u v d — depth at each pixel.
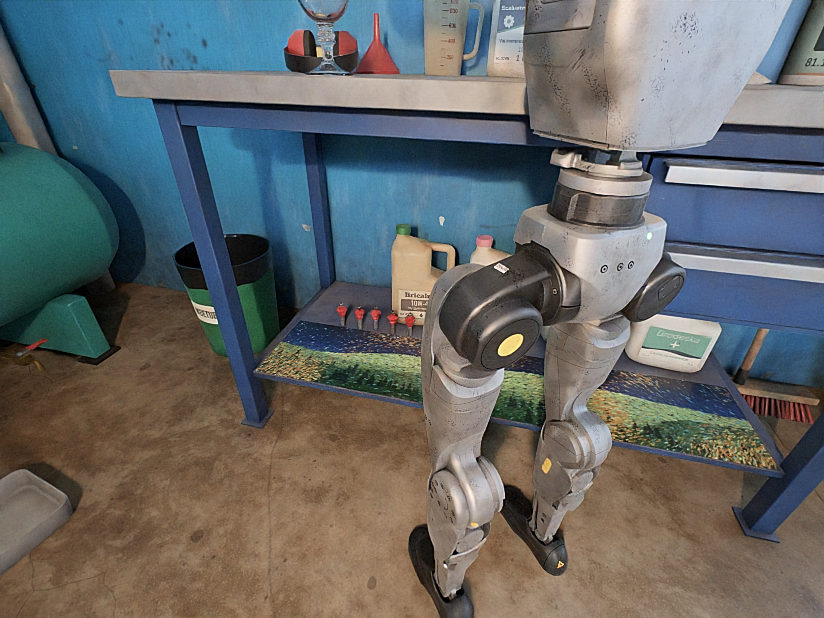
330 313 1.294
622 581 0.793
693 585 0.790
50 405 1.167
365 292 1.421
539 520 0.800
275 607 0.743
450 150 1.192
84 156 1.522
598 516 0.909
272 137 1.304
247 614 0.733
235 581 0.779
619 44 0.257
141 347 1.414
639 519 0.905
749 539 0.871
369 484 0.967
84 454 1.024
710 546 0.856
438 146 1.195
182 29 1.196
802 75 0.742
